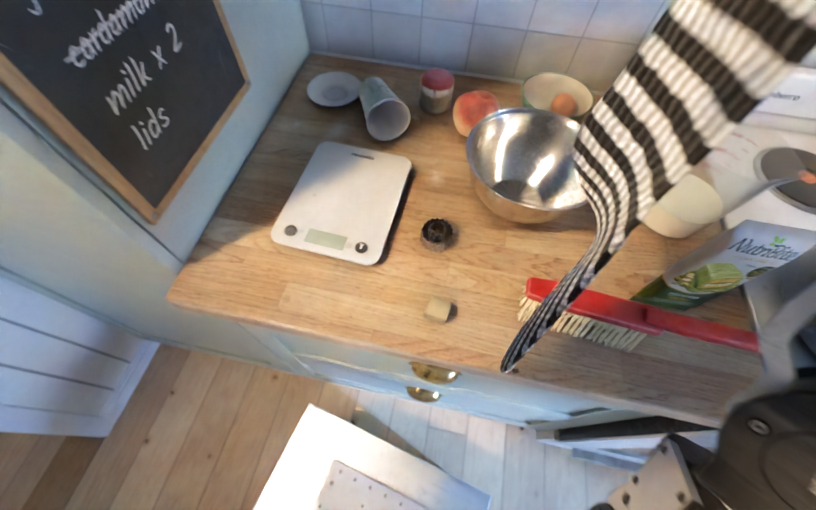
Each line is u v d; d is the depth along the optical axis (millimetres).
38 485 1113
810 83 588
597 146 195
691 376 438
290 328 466
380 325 465
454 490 732
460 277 502
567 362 444
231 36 497
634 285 500
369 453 763
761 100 113
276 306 476
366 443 773
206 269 502
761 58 112
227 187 574
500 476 1148
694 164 138
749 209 572
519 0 607
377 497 716
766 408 152
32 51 275
